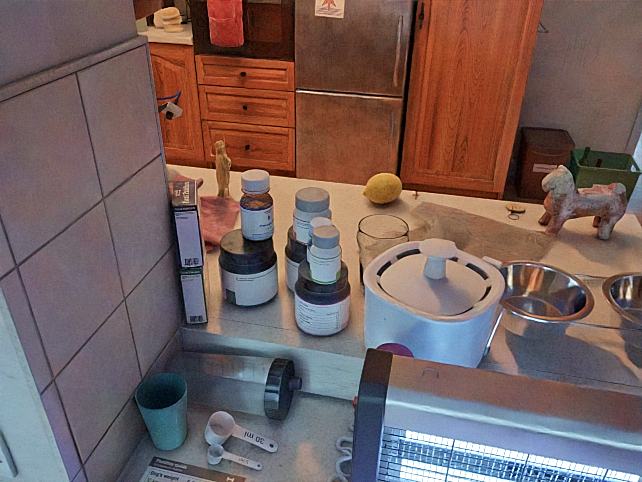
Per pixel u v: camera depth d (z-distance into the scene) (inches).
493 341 35.73
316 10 109.57
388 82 113.60
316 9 109.47
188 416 34.96
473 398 22.47
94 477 28.46
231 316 37.59
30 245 21.58
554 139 129.29
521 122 137.38
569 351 35.01
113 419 29.58
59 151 22.54
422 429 23.11
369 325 32.64
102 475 29.22
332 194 54.16
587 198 45.88
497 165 120.29
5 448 25.92
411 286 31.51
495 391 22.82
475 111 115.53
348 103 117.79
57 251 23.21
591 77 128.61
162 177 31.46
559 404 22.27
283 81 121.96
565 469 22.52
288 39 116.66
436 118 118.14
